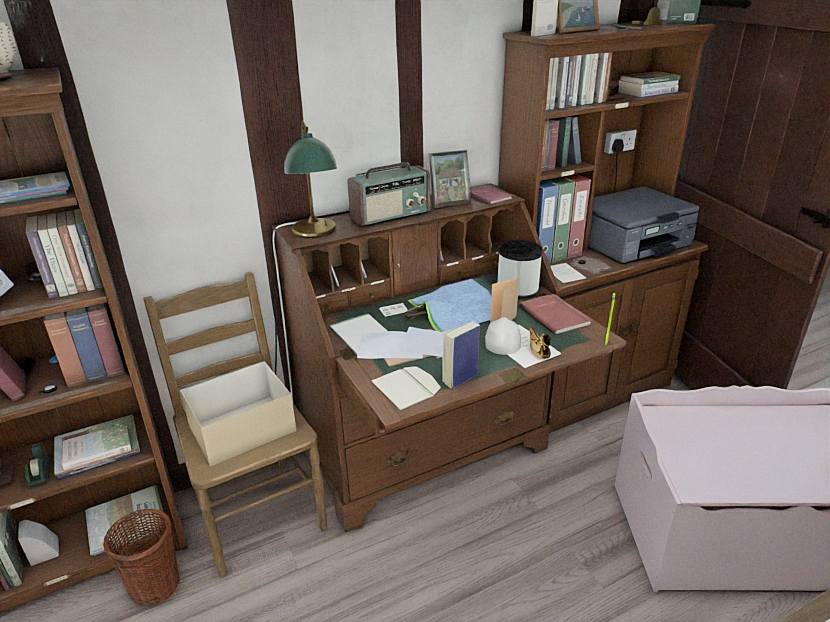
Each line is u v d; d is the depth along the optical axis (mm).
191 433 2160
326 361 2012
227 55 1925
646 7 2588
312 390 2304
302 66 2045
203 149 2012
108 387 1886
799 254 2272
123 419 2202
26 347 1997
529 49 2229
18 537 2066
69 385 1888
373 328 2132
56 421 2149
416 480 2403
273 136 2093
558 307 2216
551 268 2537
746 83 2442
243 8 1885
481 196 2409
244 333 2277
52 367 1985
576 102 2417
